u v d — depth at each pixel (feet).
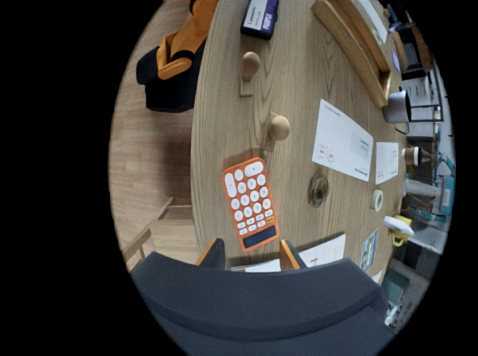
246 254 0.811
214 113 0.690
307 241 0.973
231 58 0.691
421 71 4.321
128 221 1.893
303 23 0.838
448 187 2.608
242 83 0.677
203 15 0.987
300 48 0.845
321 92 0.927
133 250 0.761
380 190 1.322
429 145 5.245
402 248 8.597
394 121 1.168
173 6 1.832
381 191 1.229
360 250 1.271
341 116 1.004
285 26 0.790
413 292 4.658
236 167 0.714
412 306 4.170
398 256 8.321
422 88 4.390
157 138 2.278
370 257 1.396
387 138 1.329
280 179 0.859
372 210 1.283
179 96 2.001
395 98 1.053
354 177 1.110
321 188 0.930
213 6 0.940
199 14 0.941
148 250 2.188
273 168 0.838
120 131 1.681
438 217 3.165
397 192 1.568
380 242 1.475
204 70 0.639
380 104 1.099
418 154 1.247
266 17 0.686
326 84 0.940
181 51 1.460
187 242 1.460
